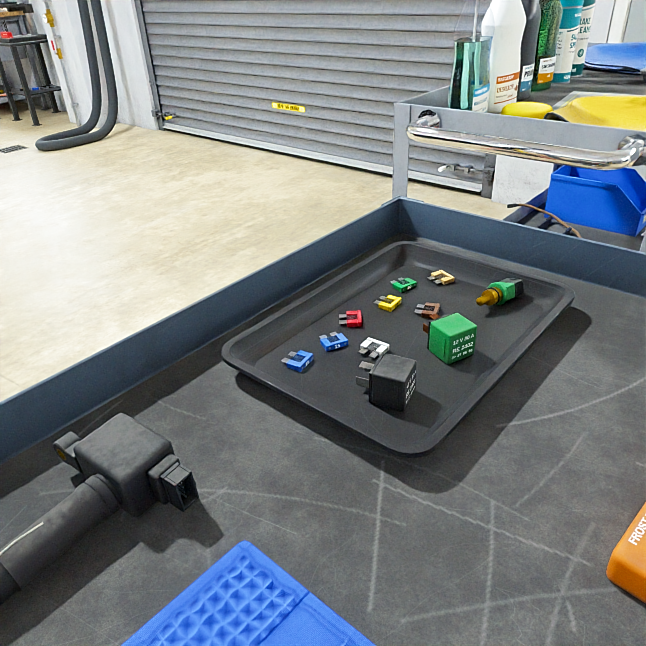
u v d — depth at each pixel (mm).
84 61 4784
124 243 2859
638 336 444
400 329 461
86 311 2295
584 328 457
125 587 283
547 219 1544
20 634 265
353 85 3432
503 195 3054
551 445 351
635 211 1438
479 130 907
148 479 312
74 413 391
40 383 365
